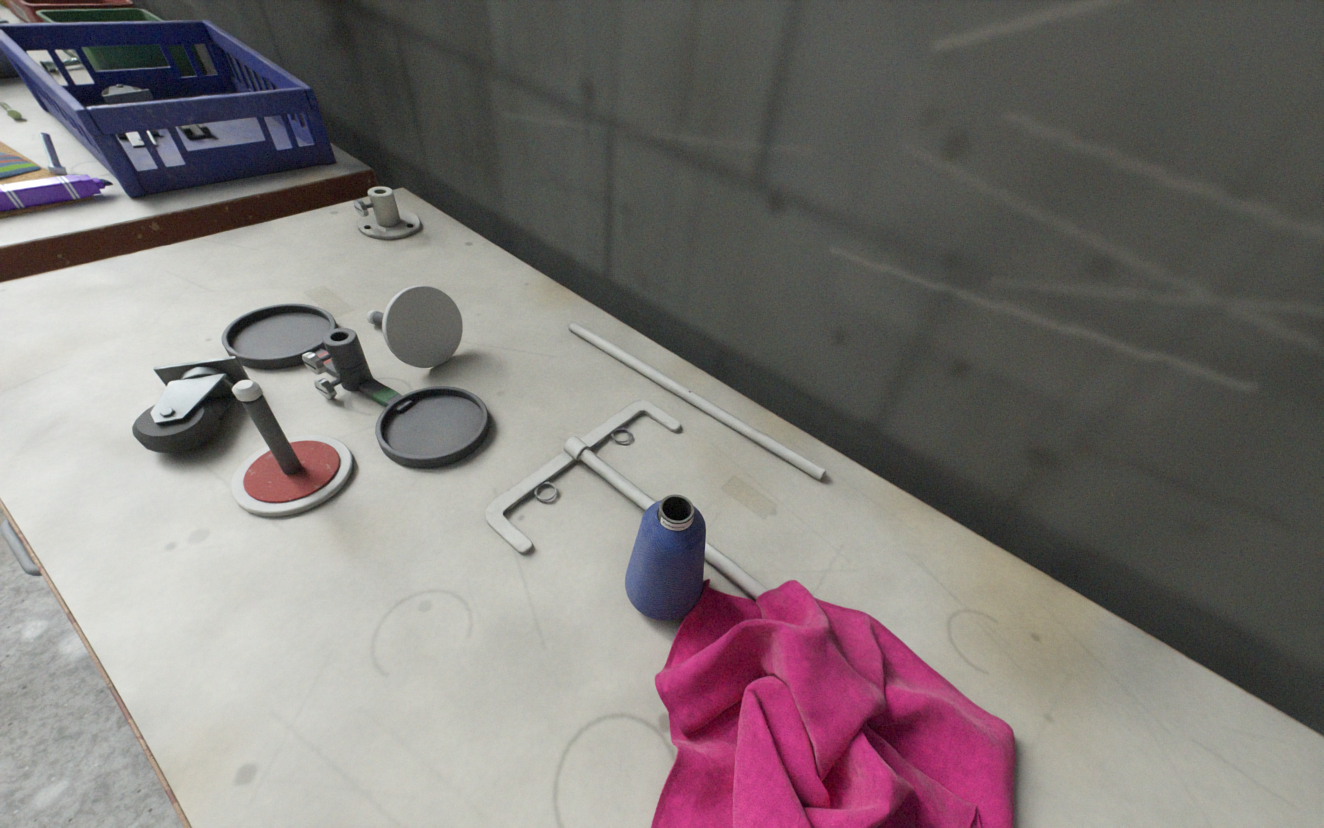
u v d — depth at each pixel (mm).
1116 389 456
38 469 521
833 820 355
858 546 537
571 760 394
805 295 588
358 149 1060
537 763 391
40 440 542
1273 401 405
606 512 536
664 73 573
